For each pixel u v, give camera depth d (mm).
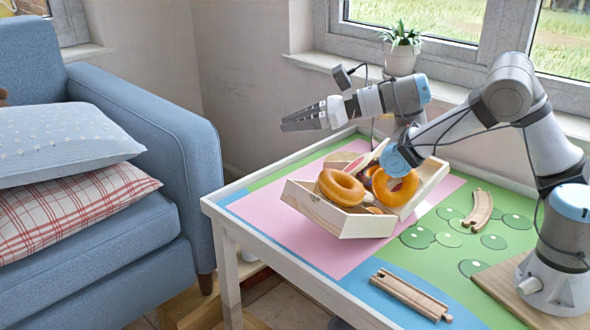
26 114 1049
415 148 841
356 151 1362
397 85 920
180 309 1427
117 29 1785
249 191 1186
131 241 1122
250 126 1966
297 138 1770
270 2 1613
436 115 1297
